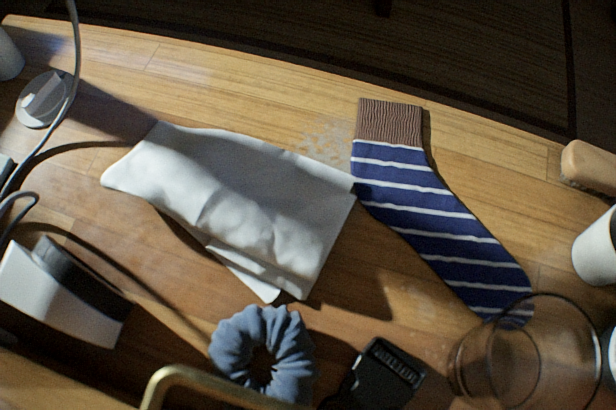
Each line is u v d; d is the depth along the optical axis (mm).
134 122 385
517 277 338
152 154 350
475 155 383
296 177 352
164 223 349
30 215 347
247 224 320
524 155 385
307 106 396
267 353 314
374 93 404
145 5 1462
